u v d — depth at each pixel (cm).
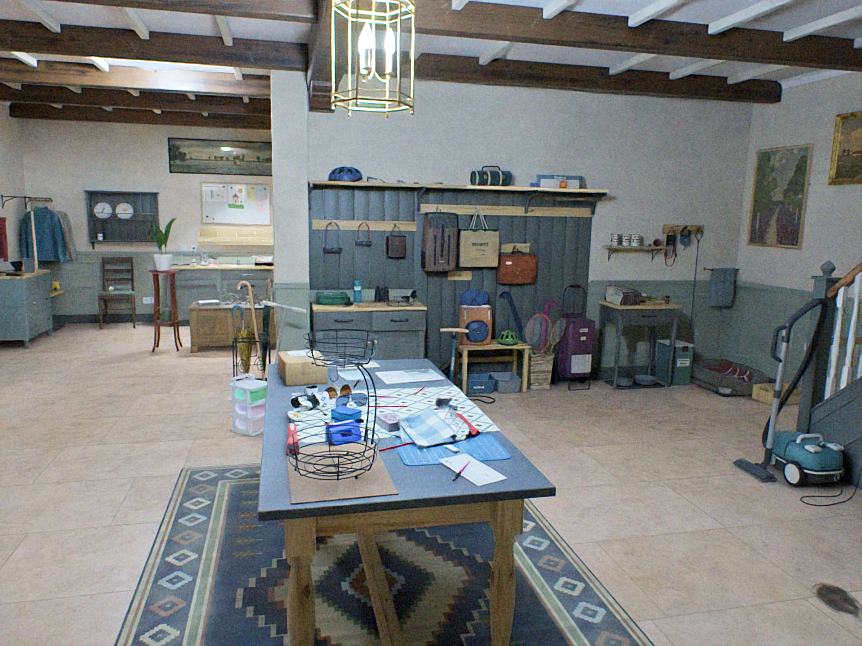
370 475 192.8
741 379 600.4
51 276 848.7
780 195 580.1
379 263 555.9
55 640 233.8
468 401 271.3
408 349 534.0
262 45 474.1
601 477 390.4
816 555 304.6
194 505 341.1
